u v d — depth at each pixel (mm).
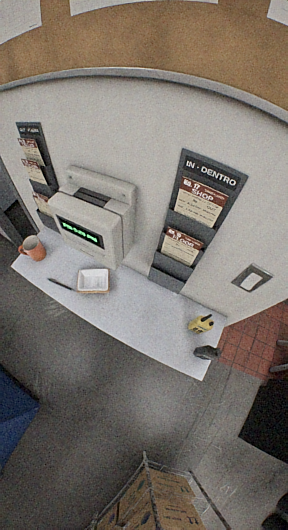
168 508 445
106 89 228
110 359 1445
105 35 131
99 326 655
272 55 83
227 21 71
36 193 547
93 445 1075
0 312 1558
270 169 218
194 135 243
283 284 384
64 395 1271
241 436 1052
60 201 418
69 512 655
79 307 684
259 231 320
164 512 408
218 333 652
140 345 629
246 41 84
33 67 198
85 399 1271
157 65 158
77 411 1215
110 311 682
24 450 961
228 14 62
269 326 1587
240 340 1531
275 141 180
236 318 654
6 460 789
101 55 163
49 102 284
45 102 286
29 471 851
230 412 1217
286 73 92
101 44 146
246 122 183
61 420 1161
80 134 337
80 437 1102
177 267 495
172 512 412
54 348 1454
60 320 1574
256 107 149
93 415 1209
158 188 374
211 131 223
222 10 60
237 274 458
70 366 1394
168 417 1221
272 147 190
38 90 261
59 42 148
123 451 1063
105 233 401
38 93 268
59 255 784
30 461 912
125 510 543
